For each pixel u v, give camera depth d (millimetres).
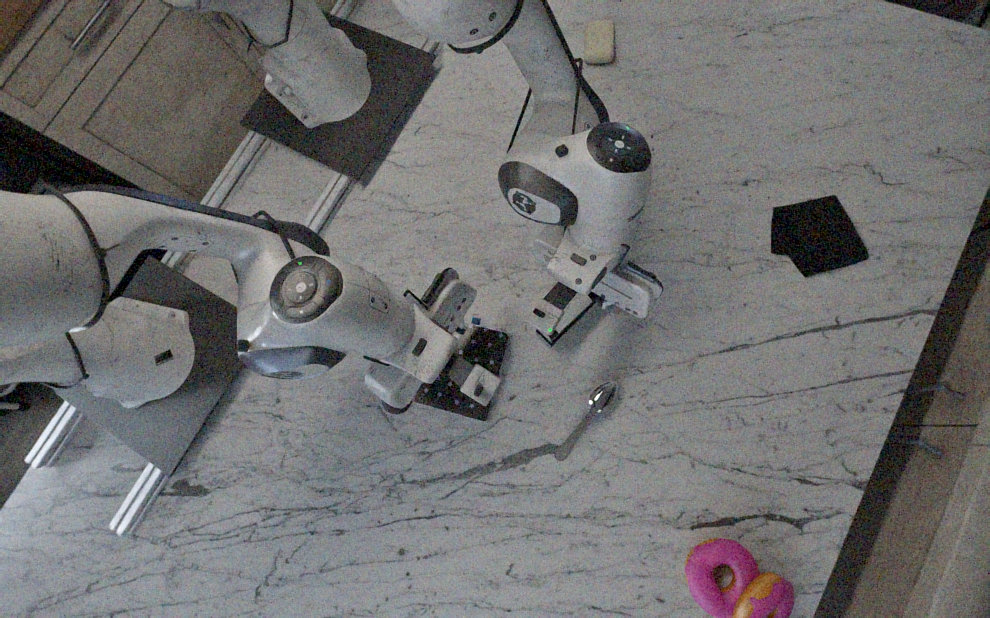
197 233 461
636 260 821
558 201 544
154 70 1371
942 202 776
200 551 805
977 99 807
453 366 574
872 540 771
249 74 1635
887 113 822
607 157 496
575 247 617
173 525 821
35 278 321
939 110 811
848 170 808
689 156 852
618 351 790
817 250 770
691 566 676
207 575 794
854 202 795
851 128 824
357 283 470
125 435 832
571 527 738
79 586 818
